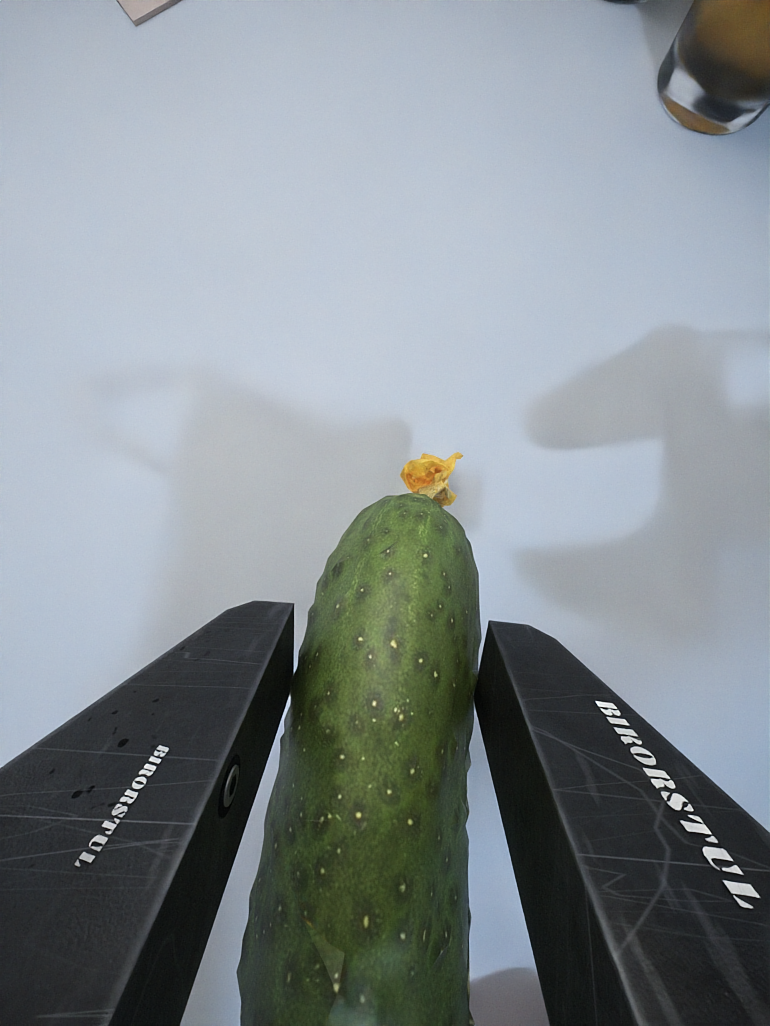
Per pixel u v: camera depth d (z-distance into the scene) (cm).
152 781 5.6
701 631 20.9
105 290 23.5
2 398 22.7
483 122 24.8
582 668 8.6
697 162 24.3
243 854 19.7
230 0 26.0
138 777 5.6
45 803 5.2
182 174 24.4
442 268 23.6
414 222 23.9
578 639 20.9
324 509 21.8
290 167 24.5
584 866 5.0
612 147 24.5
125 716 6.5
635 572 21.3
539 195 24.1
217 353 23.0
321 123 24.8
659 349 22.9
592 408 22.5
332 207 24.1
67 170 24.5
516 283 23.4
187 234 23.9
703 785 6.3
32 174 24.5
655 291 23.3
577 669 8.6
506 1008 18.9
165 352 23.0
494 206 24.1
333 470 22.1
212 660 7.9
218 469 22.1
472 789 20.1
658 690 20.6
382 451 22.2
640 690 20.6
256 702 7.4
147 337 23.1
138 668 20.9
